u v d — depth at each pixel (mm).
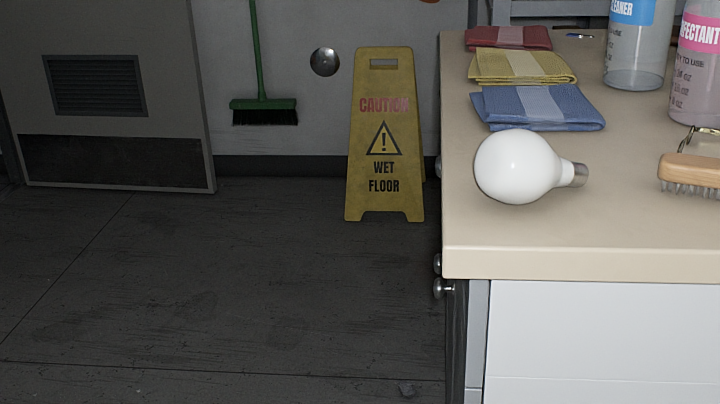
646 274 589
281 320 2020
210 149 2742
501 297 638
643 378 664
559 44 1210
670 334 638
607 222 624
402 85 2433
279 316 2038
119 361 1875
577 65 1086
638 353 652
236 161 2932
